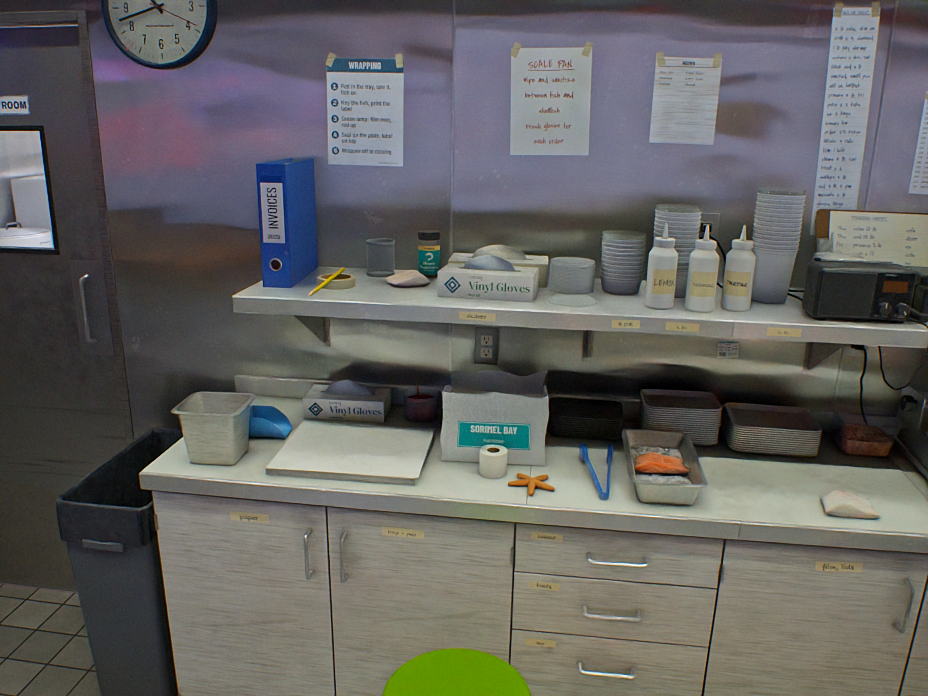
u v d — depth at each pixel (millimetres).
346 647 1958
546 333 2247
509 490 1827
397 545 1847
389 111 2123
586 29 1992
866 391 2163
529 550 1801
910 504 1778
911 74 1912
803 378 2178
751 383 2204
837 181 2011
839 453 2054
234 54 2137
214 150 2226
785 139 2001
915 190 1989
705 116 2012
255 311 1901
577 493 1817
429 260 2114
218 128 2205
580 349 2246
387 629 1924
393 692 1516
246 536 1902
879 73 1922
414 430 2114
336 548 1874
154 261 2355
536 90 2053
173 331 2415
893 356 2124
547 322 1805
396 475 1847
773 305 1894
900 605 1710
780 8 1912
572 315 1792
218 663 2035
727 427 2100
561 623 1847
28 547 2810
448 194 2168
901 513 1736
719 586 1760
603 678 1877
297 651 1985
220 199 2267
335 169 2193
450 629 1897
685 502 1755
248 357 2405
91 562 2063
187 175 2259
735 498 1801
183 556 1948
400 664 1950
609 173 2090
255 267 2314
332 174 2198
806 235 2064
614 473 1923
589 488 1843
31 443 2672
